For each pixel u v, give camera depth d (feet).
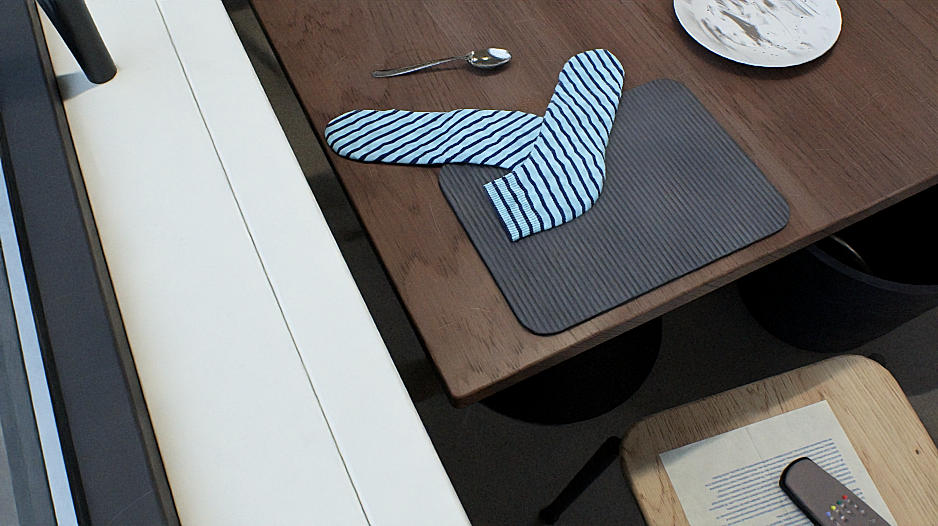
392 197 2.231
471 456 4.292
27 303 1.457
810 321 4.190
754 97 2.420
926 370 4.525
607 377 4.487
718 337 4.657
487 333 1.998
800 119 2.371
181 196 1.704
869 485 2.701
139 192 1.711
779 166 2.275
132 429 1.344
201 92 1.869
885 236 4.729
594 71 2.455
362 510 1.345
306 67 2.513
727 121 2.369
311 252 1.622
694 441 2.796
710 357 4.589
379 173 2.278
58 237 1.560
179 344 1.513
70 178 1.641
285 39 2.583
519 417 4.387
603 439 4.334
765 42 2.522
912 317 3.969
